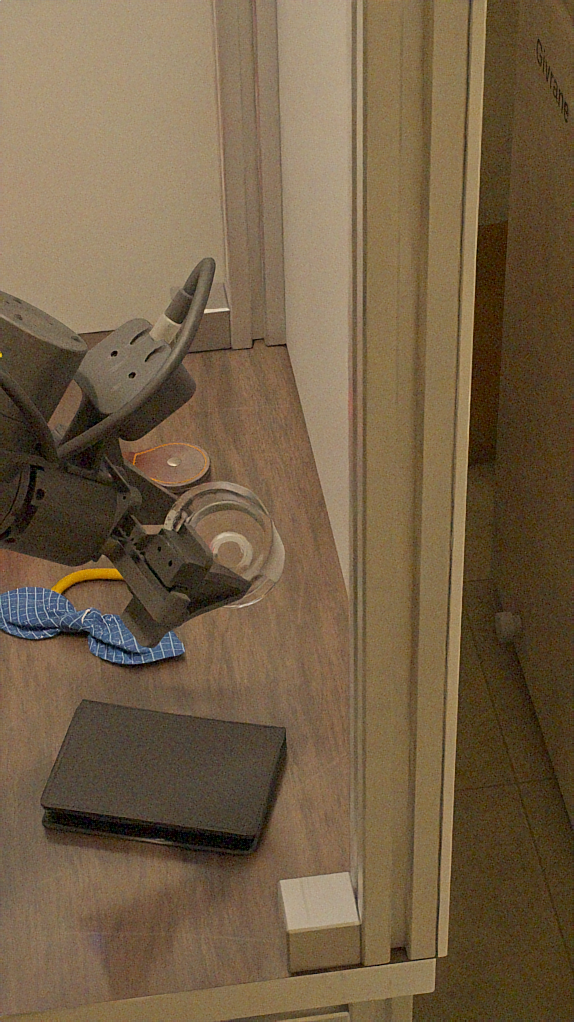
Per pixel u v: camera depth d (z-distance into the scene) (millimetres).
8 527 1053
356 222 873
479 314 2443
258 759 1248
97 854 1216
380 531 951
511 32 2421
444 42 798
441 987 2010
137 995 1142
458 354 894
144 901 1190
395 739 1053
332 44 1162
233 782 1235
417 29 803
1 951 1166
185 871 1205
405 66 812
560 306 1906
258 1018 1193
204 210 1538
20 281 1554
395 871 1118
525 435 2116
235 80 1429
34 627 1350
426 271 864
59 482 1058
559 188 1861
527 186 1985
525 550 2178
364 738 1037
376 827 1080
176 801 1224
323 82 1215
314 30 1229
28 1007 1138
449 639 1001
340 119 1164
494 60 2441
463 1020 1982
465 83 811
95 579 1389
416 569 972
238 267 1525
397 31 792
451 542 962
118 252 1550
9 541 1059
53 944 1169
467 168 835
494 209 2572
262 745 1257
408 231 861
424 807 1075
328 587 1378
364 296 868
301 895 1145
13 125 1472
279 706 1300
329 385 1345
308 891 1147
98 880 1202
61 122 1475
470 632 2367
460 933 2057
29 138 1480
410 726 1047
